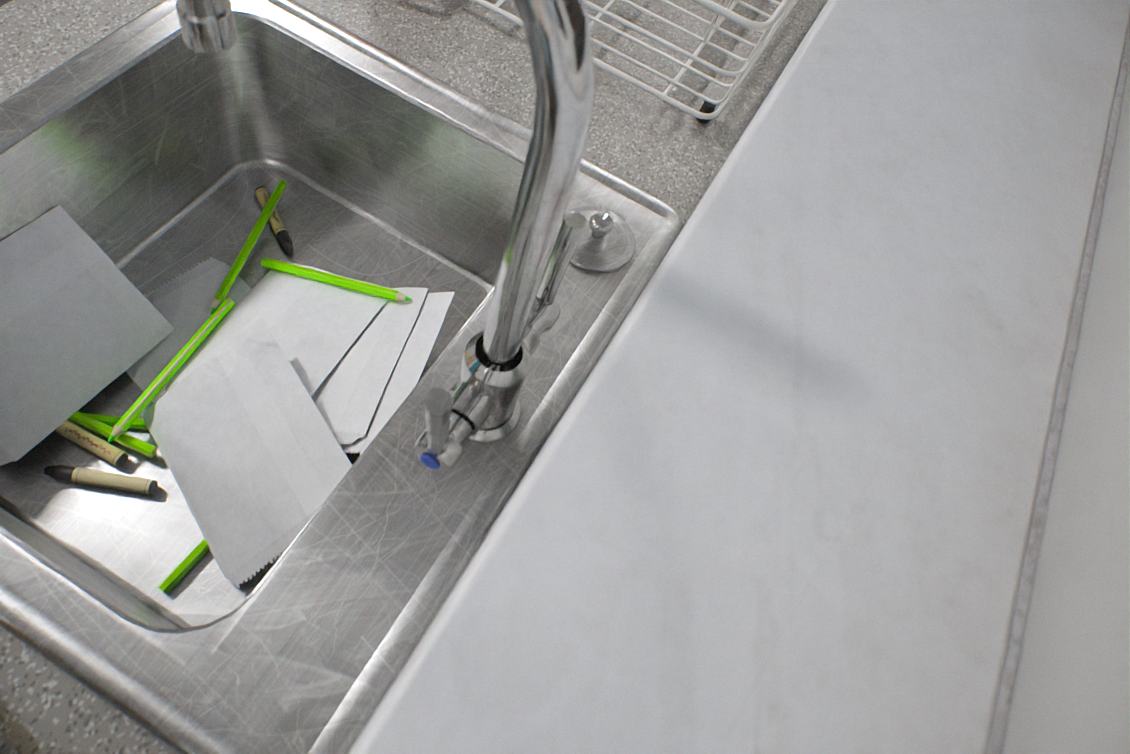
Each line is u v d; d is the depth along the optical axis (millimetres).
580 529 269
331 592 444
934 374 332
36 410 608
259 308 709
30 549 431
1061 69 470
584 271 596
